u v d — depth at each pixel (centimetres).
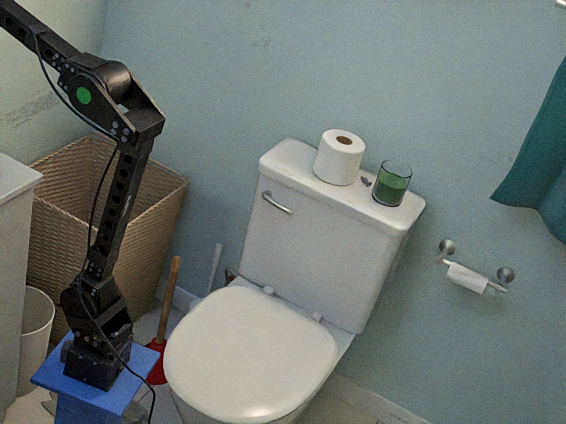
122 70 124.3
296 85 218.6
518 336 219.9
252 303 213.0
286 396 189.3
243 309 210.2
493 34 190.1
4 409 210.5
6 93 211.9
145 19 231.3
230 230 249.1
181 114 239.4
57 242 221.5
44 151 239.2
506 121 197.2
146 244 235.2
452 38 194.7
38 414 224.0
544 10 183.0
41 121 231.3
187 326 200.6
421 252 222.5
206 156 241.6
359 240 205.2
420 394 242.5
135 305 254.3
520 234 207.5
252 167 235.9
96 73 120.5
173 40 230.1
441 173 210.3
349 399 254.6
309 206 207.7
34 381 145.7
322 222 208.0
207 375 188.4
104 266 137.8
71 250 220.3
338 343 215.9
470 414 237.4
